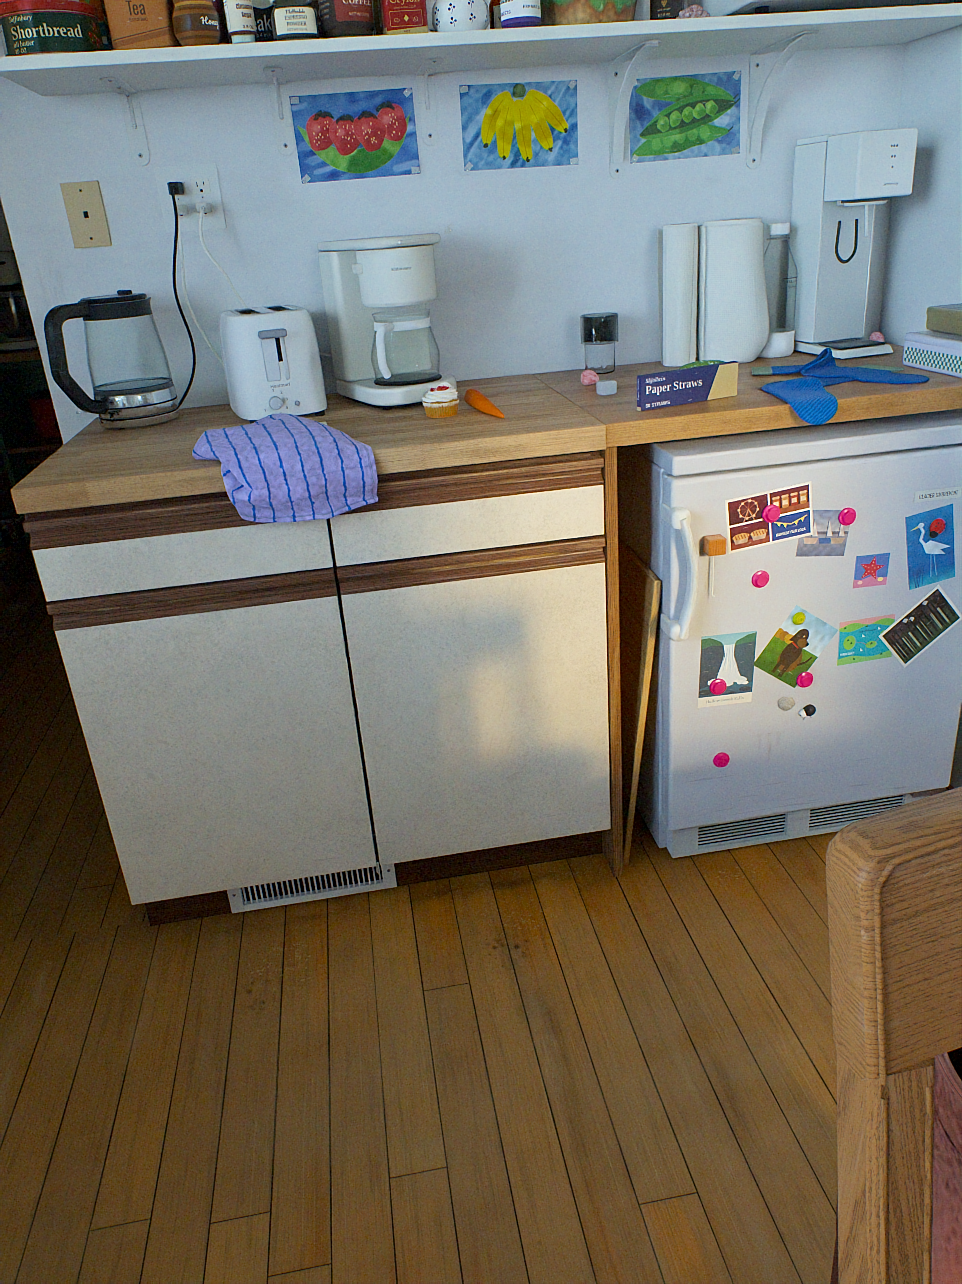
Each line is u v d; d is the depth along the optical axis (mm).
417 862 1912
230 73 1645
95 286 1867
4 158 1759
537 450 1518
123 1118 1463
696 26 1589
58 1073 1553
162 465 1486
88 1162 1397
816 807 1894
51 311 1684
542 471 1549
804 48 1883
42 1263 1263
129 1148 1414
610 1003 1603
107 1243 1282
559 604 1653
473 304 1994
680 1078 1456
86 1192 1353
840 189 1833
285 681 1628
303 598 1572
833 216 1911
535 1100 1439
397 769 1732
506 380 2005
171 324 1916
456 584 1608
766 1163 1318
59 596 1508
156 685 1593
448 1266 1220
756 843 1948
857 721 1825
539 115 1871
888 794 1909
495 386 1944
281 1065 1534
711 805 1849
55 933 1872
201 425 1781
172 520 1502
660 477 1635
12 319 3527
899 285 2058
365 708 1673
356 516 1534
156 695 1600
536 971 1684
